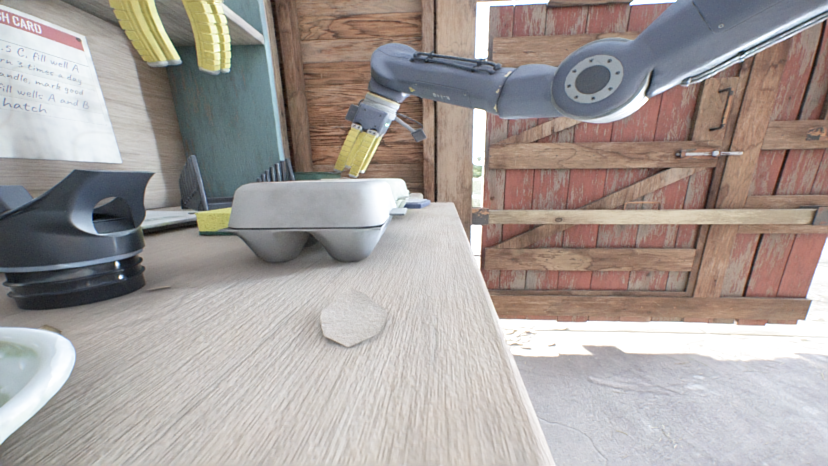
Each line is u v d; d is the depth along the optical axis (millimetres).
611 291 1496
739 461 838
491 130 1351
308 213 204
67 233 143
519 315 1576
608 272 1488
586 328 1560
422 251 261
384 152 1346
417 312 144
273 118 701
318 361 106
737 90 1241
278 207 204
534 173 1388
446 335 123
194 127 717
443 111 1202
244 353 111
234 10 648
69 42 514
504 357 107
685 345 1396
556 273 1505
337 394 89
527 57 1246
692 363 1263
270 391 91
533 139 1329
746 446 884
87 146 536
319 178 1015
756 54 1200
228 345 116
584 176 1378
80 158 525
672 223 1310
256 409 84
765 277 1449
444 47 1143
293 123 1247
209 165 739
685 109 1283
